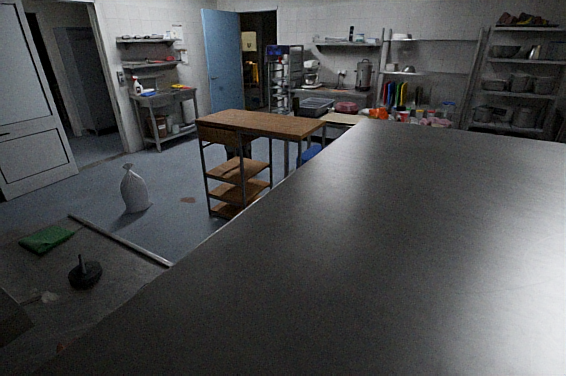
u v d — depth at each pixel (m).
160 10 4.465
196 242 2.574
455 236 0.211
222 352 0.134
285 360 0.130
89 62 4.928
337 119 2.898
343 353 0.133
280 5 4.845
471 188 0.279
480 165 0.330
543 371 0.124
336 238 0.210
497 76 3.798
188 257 0.193
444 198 0.262
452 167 0.325
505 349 0.133
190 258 0.192
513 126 3.665
